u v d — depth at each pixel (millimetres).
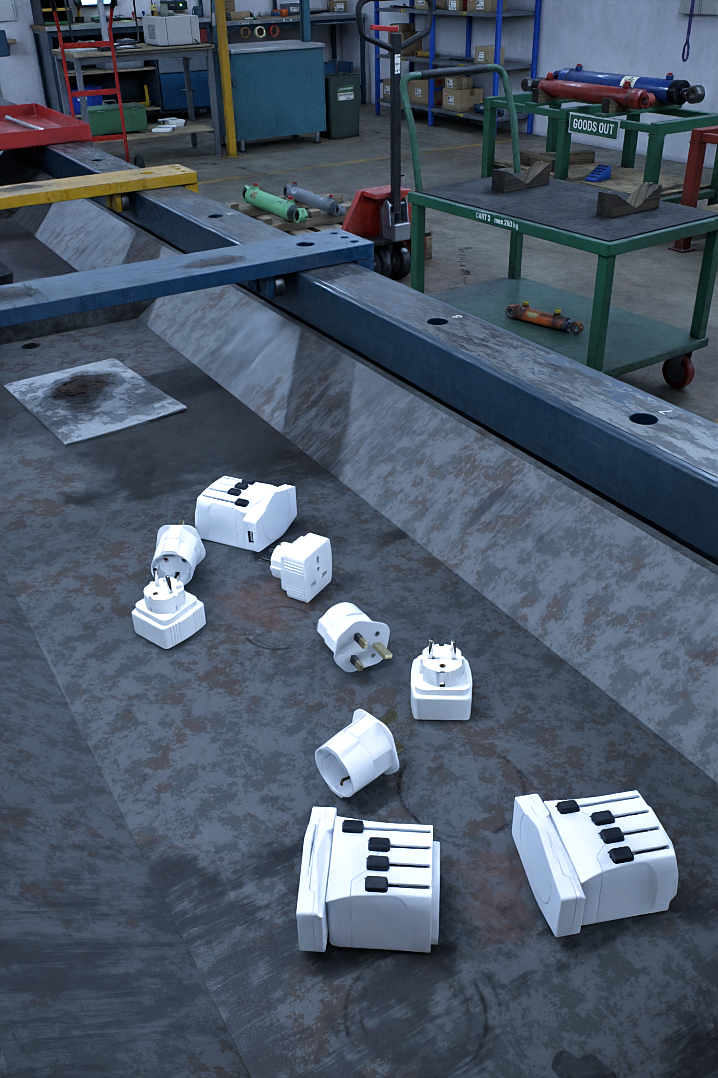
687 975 583
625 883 601
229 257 1374
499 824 688
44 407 1354
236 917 627
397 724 780
